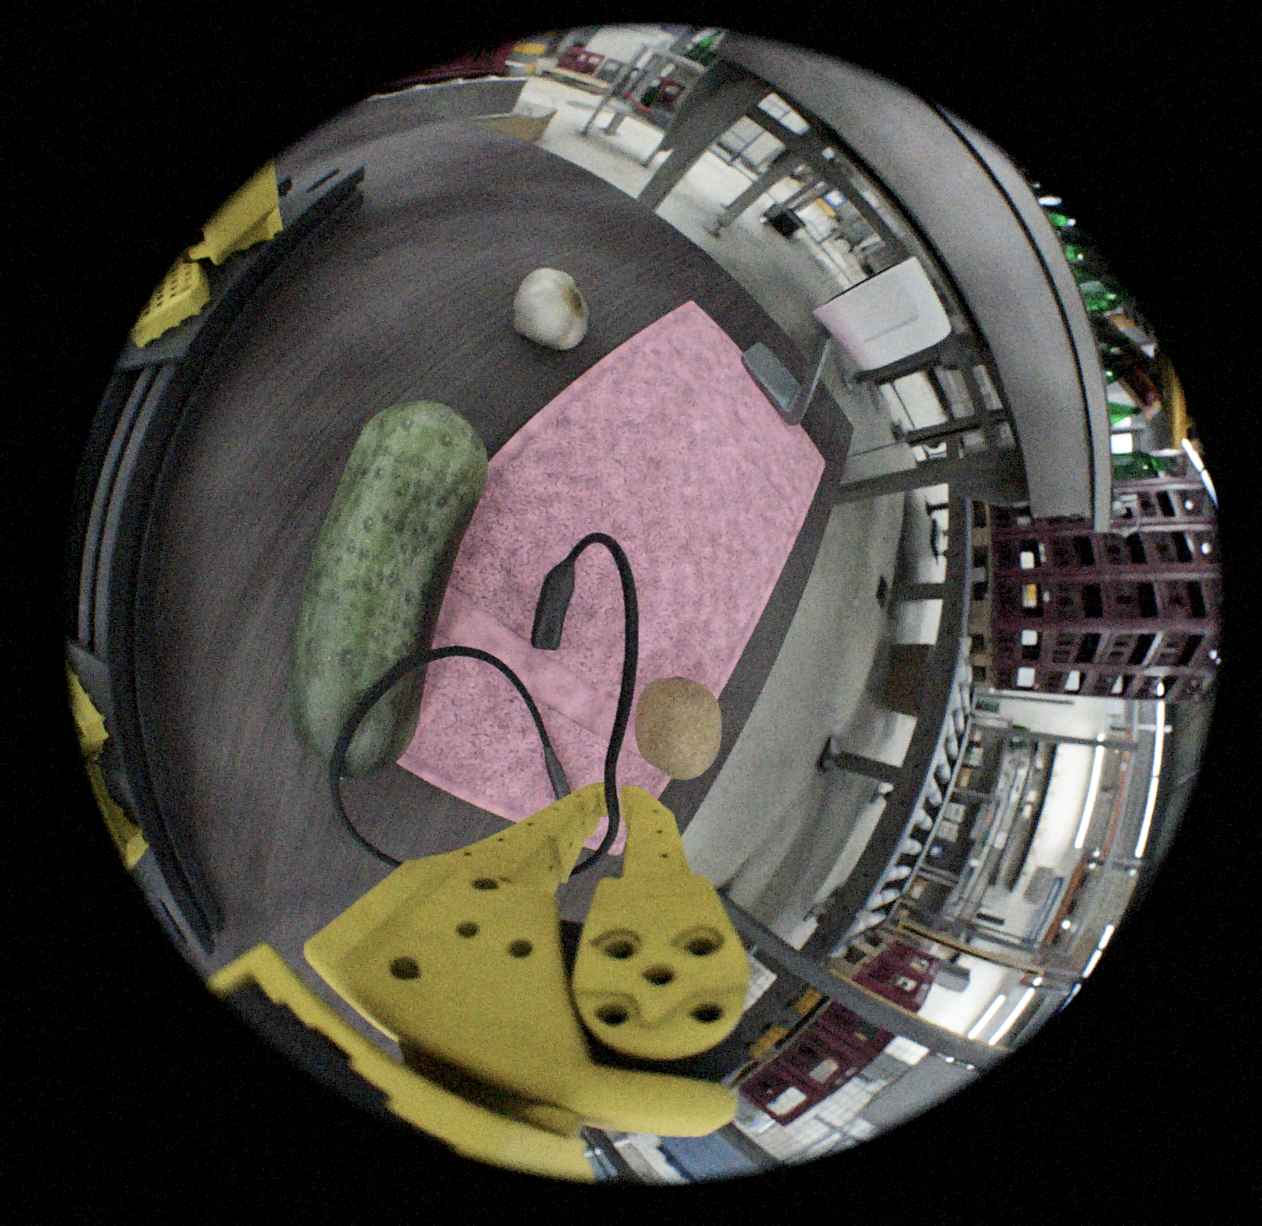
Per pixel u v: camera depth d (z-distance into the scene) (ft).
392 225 0.301
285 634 0.322
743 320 0.777
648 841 0.225
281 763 0.299
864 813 5.716
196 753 0.195
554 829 0.241
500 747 0.475
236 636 0.272
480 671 0.464
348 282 0.296
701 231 3.596
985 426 1.947
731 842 3.638
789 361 0.872
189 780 0.171
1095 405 0.626
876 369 4.592
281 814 0.281
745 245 4.155
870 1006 1.225
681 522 0.636
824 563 4.431
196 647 0.221
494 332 0.462
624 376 0.576
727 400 0.705
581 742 0.540
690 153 1.129
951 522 4.692
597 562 0.554
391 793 0.393
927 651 5.269
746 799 3.723
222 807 0.208
